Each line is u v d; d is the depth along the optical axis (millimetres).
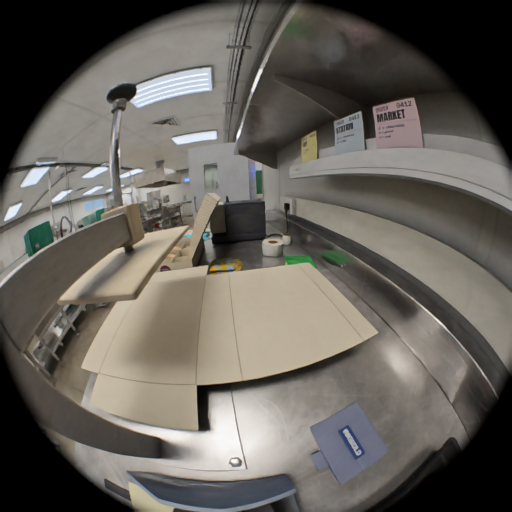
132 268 147
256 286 384
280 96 263
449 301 140
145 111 1156
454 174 58
